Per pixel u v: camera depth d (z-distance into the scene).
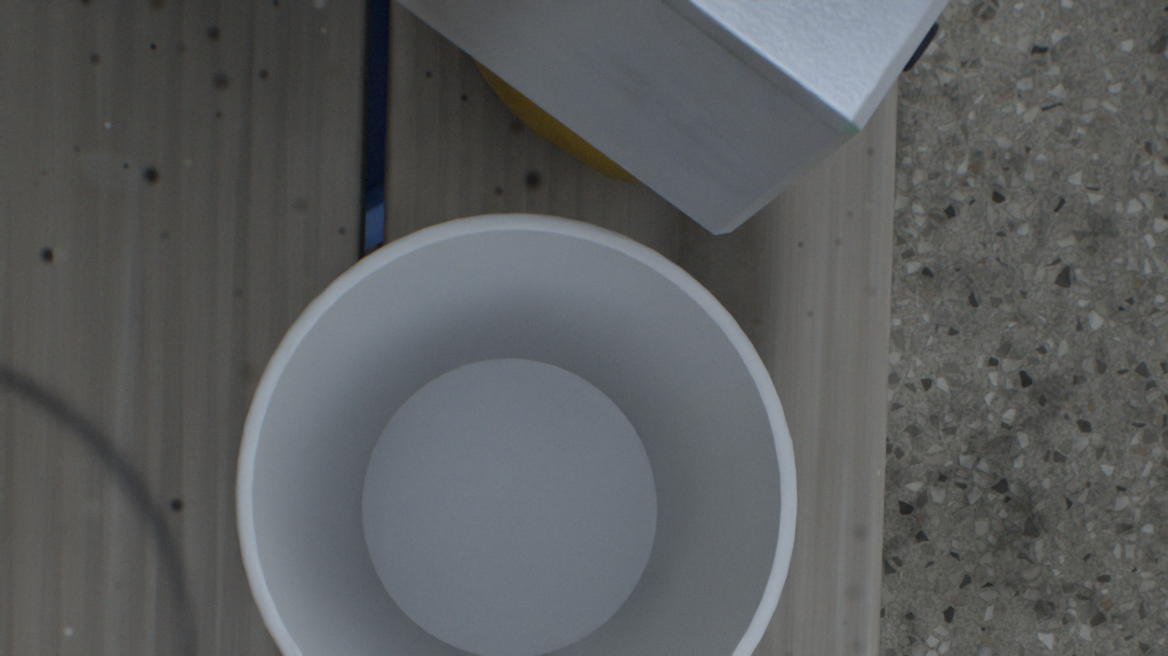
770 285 0.530
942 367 1.346
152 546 0.522
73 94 0.518
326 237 0.522
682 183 0.348
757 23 0.287
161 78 0.519
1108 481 1.354
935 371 1.345
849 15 0.289
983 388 1.348
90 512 0.521
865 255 0.531
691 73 0.303
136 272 0.520
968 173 1.343
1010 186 1.345
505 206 0.525
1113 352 1.352
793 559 0.532
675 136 0.330
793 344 0.530
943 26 1.340
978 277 1.346
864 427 0.532
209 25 0.519
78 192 0.518
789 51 0.288
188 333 0.521
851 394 0.532
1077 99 1.346
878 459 0.533
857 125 0.290
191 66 0.519
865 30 0.289
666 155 0.341
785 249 0.530
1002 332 1.347
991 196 1.345
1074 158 1.347
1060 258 1.348
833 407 0.531
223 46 0.520
